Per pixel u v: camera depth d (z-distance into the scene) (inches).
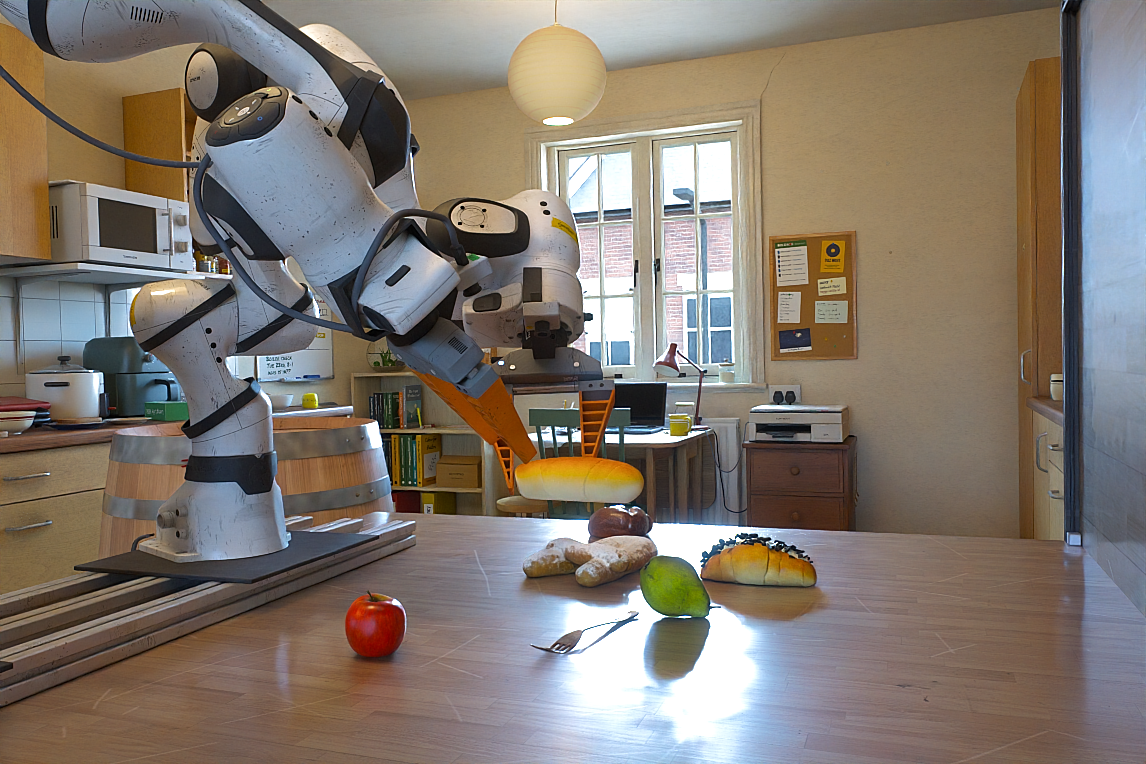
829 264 170.20
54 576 104.88
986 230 160.79
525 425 194.62
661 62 180.20
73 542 107.24
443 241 38.40
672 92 180.43
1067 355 56.96
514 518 70.80
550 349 37.20
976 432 162.53
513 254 38.90
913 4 153.02
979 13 157.81
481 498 197.48
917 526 166.69
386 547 57.94
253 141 24.93
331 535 55.72
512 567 54.09
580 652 38.16
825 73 169.75
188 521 50.18
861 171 168.05
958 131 161.87
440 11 151.36
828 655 37.07
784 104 172.65
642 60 178.72
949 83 162.12
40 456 103.39
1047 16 156.16
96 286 138.14
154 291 48.37
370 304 26.77
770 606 44.47
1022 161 146.81
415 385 196.40
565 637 39.26
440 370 28.95
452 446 199.63
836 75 169.05
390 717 31.64
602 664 36.61
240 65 43.14
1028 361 141.17
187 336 48.63
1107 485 48.86
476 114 196.23
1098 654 36.45
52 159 131.74
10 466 100.01
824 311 170.83
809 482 157.18
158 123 140.63
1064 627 40.06
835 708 31.53
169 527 51.21
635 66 182.31
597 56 134.33
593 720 30.97
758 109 173.80
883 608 43.67
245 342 50.50
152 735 30.55
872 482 169.28
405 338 29.48
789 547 48.60
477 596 47.62
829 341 170.75
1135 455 42.71
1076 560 52.60
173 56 153.07
